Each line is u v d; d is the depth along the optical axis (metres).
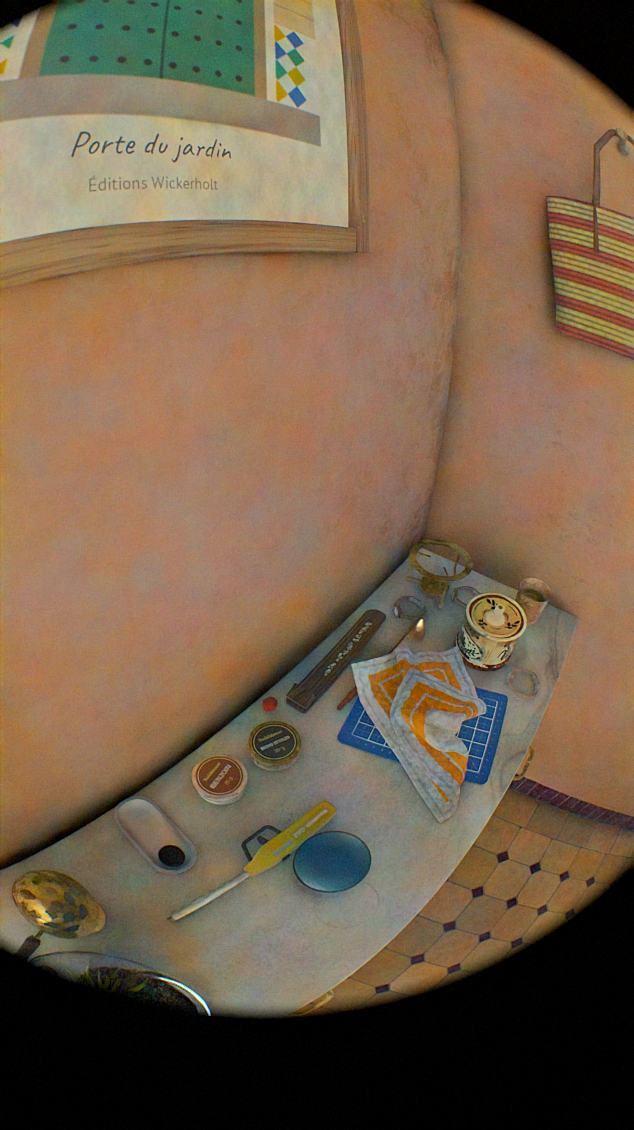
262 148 0.326
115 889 0.363
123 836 0.441
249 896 0.373
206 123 0.277
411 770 0.522
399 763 0.542
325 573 0.705
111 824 0.455
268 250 0.366
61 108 0.192
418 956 0.582
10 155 0.188
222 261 0.363
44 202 0.223
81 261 0.252
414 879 0.373
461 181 0.645
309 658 0.727
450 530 0.979
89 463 0.340
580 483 0.721
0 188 0.196
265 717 0.627
